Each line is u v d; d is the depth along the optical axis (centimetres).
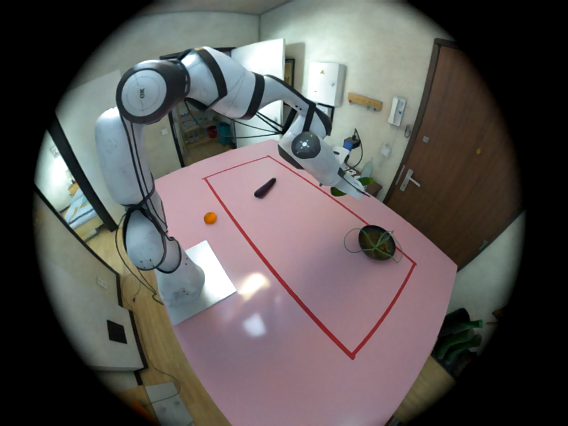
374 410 24.3
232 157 134.2
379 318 50.2
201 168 122.0
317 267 67.8
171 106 18.8
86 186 122.0
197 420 54.0
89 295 63.8
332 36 90.0
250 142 222.1
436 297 51.6
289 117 44.0
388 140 108.7
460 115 52.0
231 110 28.3
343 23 74.5
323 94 125.7
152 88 14.0
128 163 22.2
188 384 76.3
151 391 46.7
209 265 65.3
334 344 45.1
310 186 107.4
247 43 149.7
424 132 79.7
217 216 86.5
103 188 139.4
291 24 107.3
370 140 122.5
